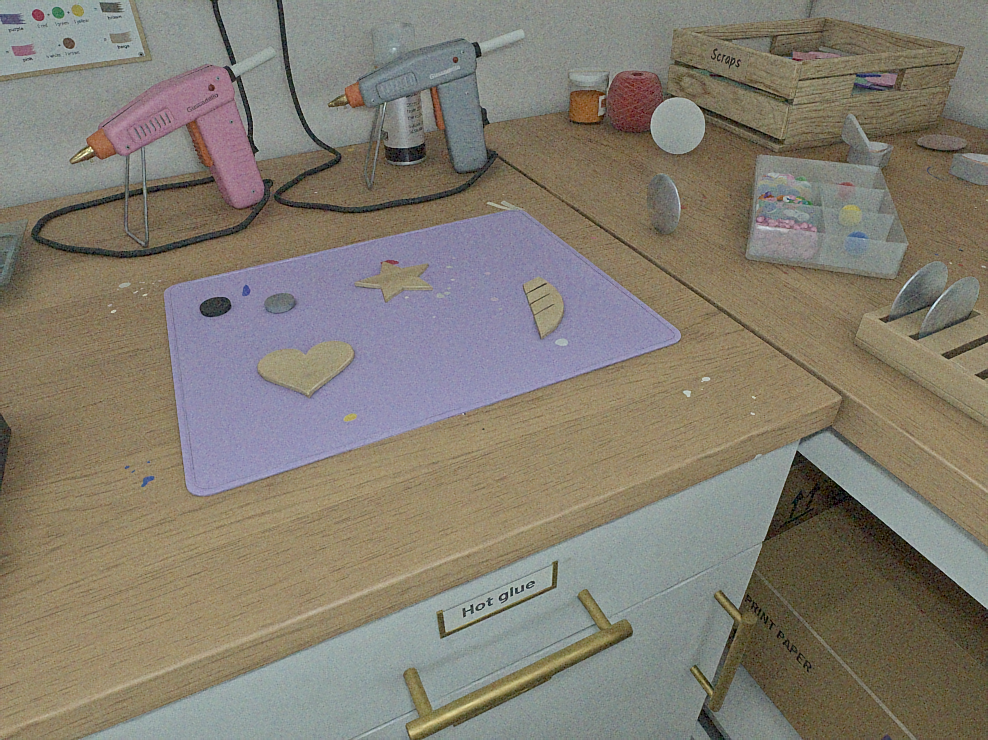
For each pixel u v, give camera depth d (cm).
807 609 83.1
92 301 55.7
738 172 77.1
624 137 88.3
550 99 99.4
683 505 44.4
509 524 35.3
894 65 81.6
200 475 38.4
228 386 45.3
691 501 44.6
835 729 81.5
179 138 79.8
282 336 50.2
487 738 51.1
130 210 71.9
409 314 52.4
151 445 40.8
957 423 40.9
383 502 36.7
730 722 90.9
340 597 31.8
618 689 57.7
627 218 66.9
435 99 72.6
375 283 55.7
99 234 66.9
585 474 38.2
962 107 93.8
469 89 72.2
